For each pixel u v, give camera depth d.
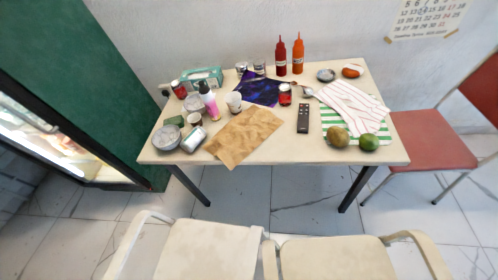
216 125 0.922
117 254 0.732
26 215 1.688
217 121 0.938
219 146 0.820
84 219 1.575
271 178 1.533
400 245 1.139
